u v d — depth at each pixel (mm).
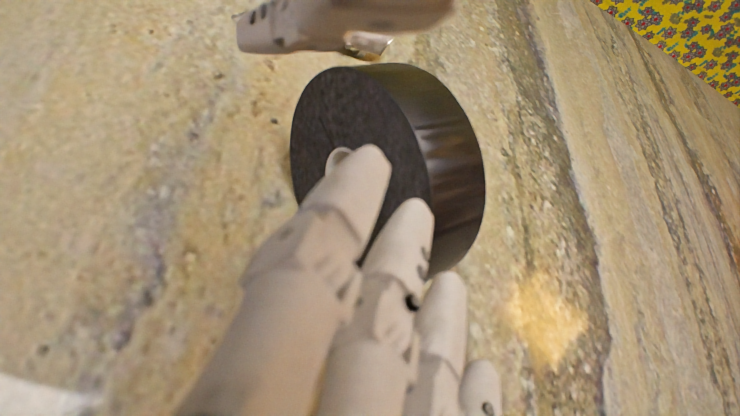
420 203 111
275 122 212
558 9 461
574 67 400
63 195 153
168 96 193
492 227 242
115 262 150
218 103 203
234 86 212
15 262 136
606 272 269
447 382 89
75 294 140
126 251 154
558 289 242
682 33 553
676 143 430
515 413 191
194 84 202
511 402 192
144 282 152
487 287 219
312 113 165
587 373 221
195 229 169
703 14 524
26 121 159
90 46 188
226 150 193
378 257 92
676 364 258
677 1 515
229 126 200
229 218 178
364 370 66
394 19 55
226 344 50
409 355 79
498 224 246
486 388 101
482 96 303
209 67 211
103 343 137
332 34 82
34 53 174
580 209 289
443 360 89
